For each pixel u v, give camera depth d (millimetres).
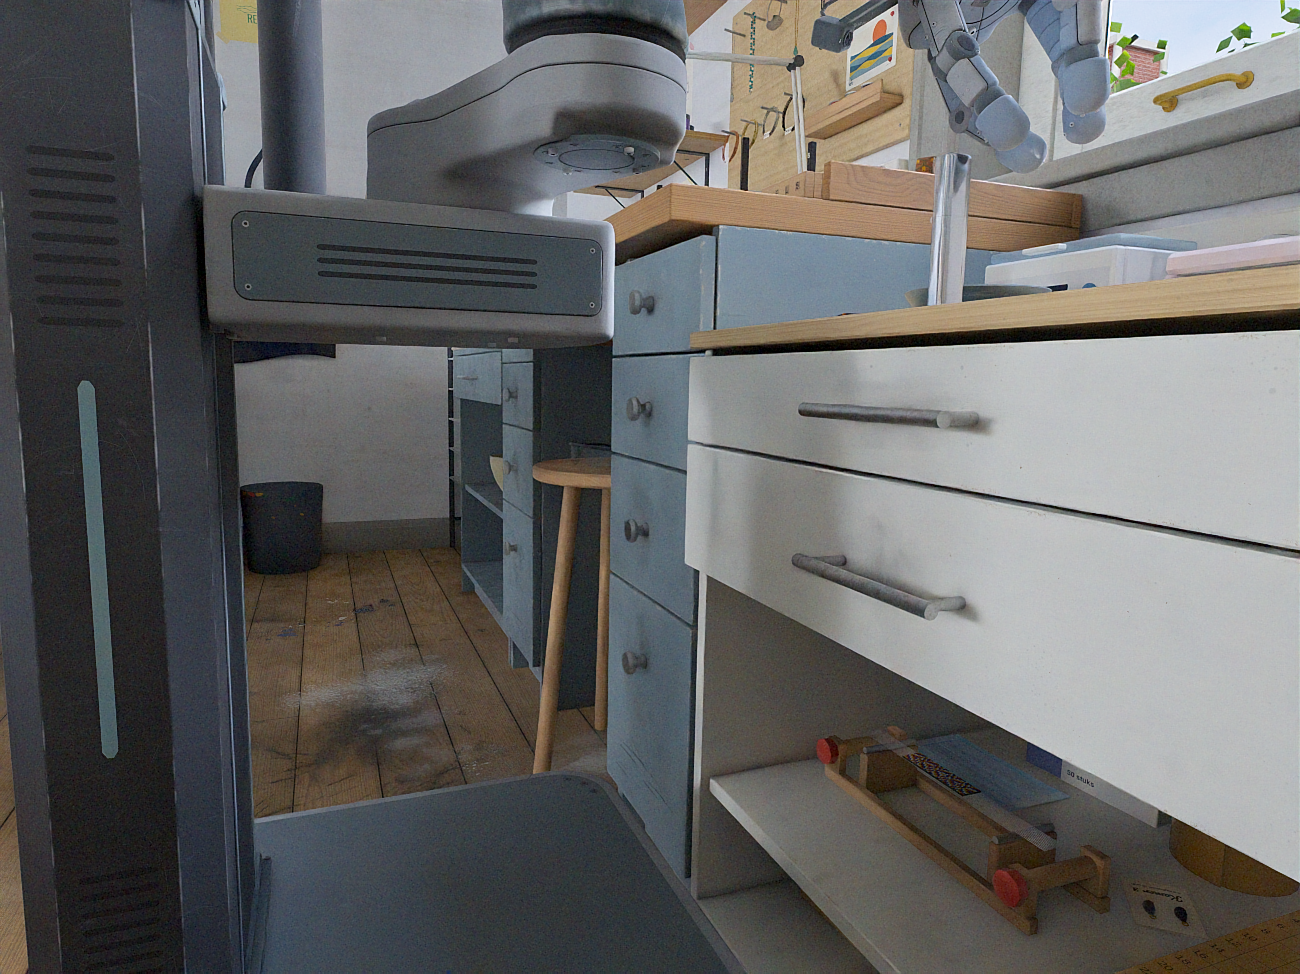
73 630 461
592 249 560
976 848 815
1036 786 942
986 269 1000
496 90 492
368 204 506
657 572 1053
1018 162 531
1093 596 432
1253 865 744
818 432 667
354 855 779
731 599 935
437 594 2669
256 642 2160
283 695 1808
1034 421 465
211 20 590
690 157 2229
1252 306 354
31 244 432
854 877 763
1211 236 928
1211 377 372
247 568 2975
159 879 493
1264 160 896
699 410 876
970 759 1002
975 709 513
